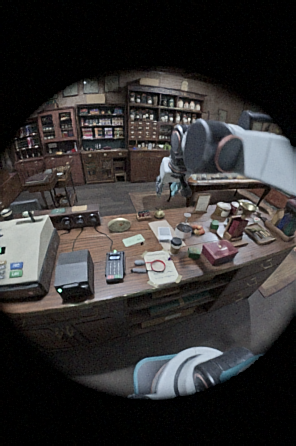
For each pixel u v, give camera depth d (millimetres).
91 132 3440
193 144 236
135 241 926
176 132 300
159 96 3246
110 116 3394
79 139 3532
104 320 826
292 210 3262
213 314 1452
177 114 3597
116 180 4144
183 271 766
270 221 1124
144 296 909
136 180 4147
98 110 3232
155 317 1039
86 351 1134
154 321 1195
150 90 3066
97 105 3020
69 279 563
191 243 941
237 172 224
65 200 2647
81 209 948
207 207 1243
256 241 980
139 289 674
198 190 2433
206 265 805
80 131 3408
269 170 170
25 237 623
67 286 546
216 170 237
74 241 891
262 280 1314
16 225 680
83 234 956
